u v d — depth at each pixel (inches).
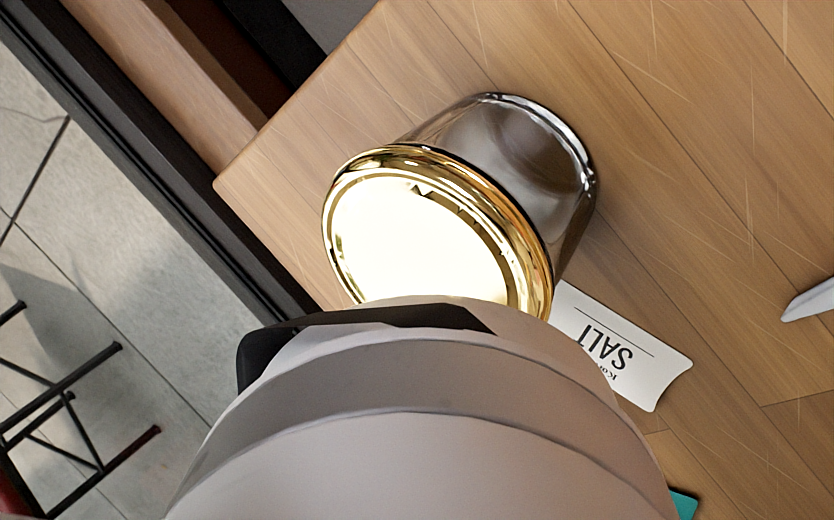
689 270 11.43
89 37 44.62
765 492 13.11
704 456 13.36
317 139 13.85
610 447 4.07
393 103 12.50
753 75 9.45
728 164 10.23
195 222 46.18
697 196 10.70
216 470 3.93
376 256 10.58
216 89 41.63
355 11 49.54
